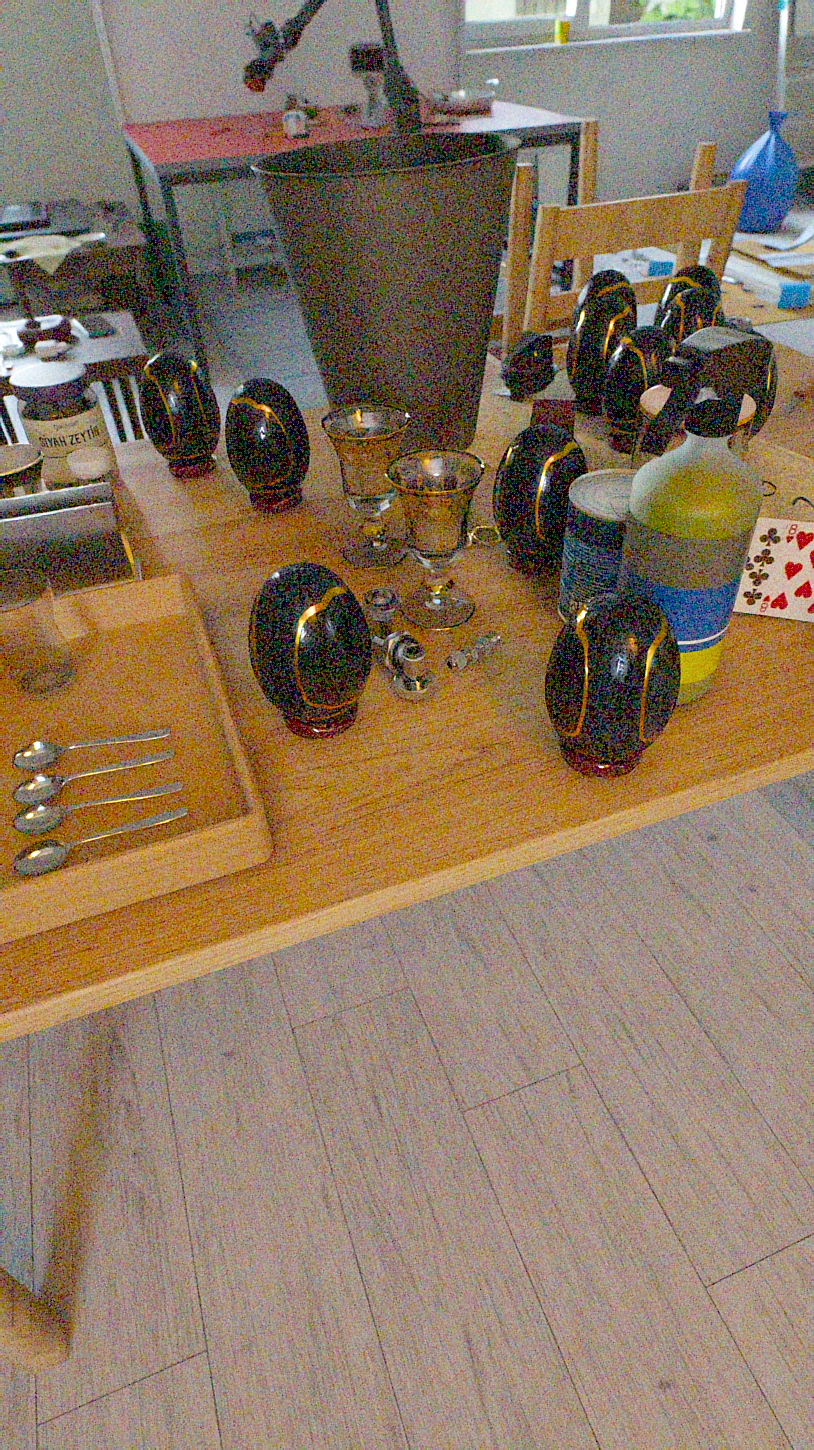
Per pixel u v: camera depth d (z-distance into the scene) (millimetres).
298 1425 900
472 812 560
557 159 4903
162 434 912
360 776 590
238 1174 1093
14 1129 1149
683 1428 885
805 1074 1161
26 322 2000
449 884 534
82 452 823
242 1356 947
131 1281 1007
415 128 3026
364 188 748
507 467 717
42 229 3506
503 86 4587
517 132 3137
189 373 892
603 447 972
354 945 1347
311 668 553
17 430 3032
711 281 1061
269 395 812
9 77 3851
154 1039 1240
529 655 687
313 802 573
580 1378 920
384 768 595
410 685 642
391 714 638
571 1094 1153
